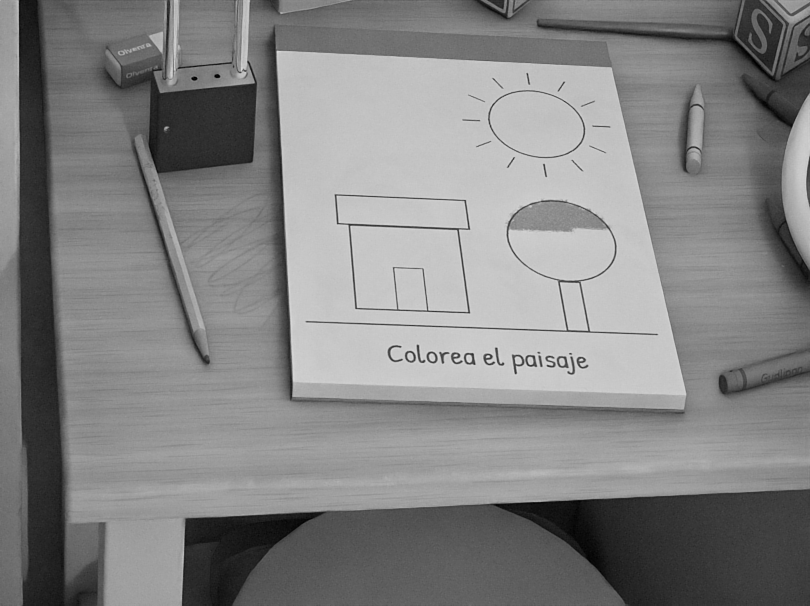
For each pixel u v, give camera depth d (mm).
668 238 1221
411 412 1103
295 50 1292
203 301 1145
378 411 1101
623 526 1607
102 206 1190
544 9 1368
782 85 1336
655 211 1237
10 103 1166
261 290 1156
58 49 1286
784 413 1130
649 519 1545
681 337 1164
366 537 1416
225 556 1572
